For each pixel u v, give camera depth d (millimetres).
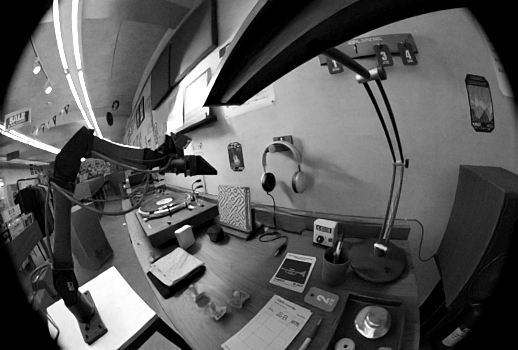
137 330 129
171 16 702
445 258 157
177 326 191
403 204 344
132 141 2983
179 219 573
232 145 740
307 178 545
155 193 1047
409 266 229
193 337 171
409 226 320
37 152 1311
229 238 561
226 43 613
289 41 86
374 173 394
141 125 1991
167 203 703
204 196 988
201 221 638
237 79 159
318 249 426
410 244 330
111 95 1791
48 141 1577
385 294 195
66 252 112
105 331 86
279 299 269
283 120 549
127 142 3939
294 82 482
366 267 279
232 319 226
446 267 138
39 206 518
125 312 160
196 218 618
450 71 144
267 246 488
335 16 66
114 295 193
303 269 353
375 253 295
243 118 662
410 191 324
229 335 186
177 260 403
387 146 352
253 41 109
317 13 55
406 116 293
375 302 182
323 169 500
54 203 112
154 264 373
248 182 733
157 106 1299
